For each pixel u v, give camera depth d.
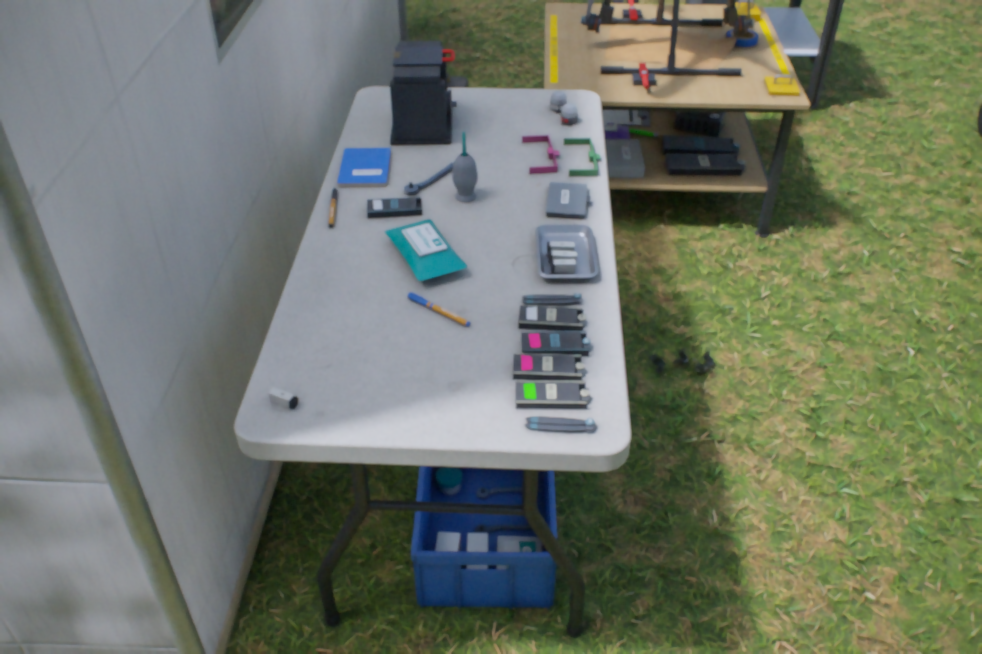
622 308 2.783
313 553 2.097
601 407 1.417
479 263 1.712
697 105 2.754
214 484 1.773
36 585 1.556
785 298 2.816
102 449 1.271
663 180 3.030
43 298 1.100
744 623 1.952
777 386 2.515
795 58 4.184
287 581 2.040
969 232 3.088
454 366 1.492
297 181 2.334
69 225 1.191
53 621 1.627
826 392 2.495
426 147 2.056
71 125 1.182
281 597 2.008
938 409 2.425
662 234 3.089
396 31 3.885
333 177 1.957
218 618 1.821
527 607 1.985
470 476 2.262
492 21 4.546
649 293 2.839
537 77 4.045
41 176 1.121
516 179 1.946
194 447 1.660
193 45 1.603
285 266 2.242
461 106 2.211
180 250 1.565
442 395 1.440
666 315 2.756
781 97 2.770
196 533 1.684
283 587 2.028
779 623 1.952
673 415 2.431
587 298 1.628
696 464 2.298
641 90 2.813
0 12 1.023
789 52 3.669
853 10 4.630
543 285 1.659
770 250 3.014
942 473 2.271
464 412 1.411
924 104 3.792
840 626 1.945
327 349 1.526
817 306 2.785
